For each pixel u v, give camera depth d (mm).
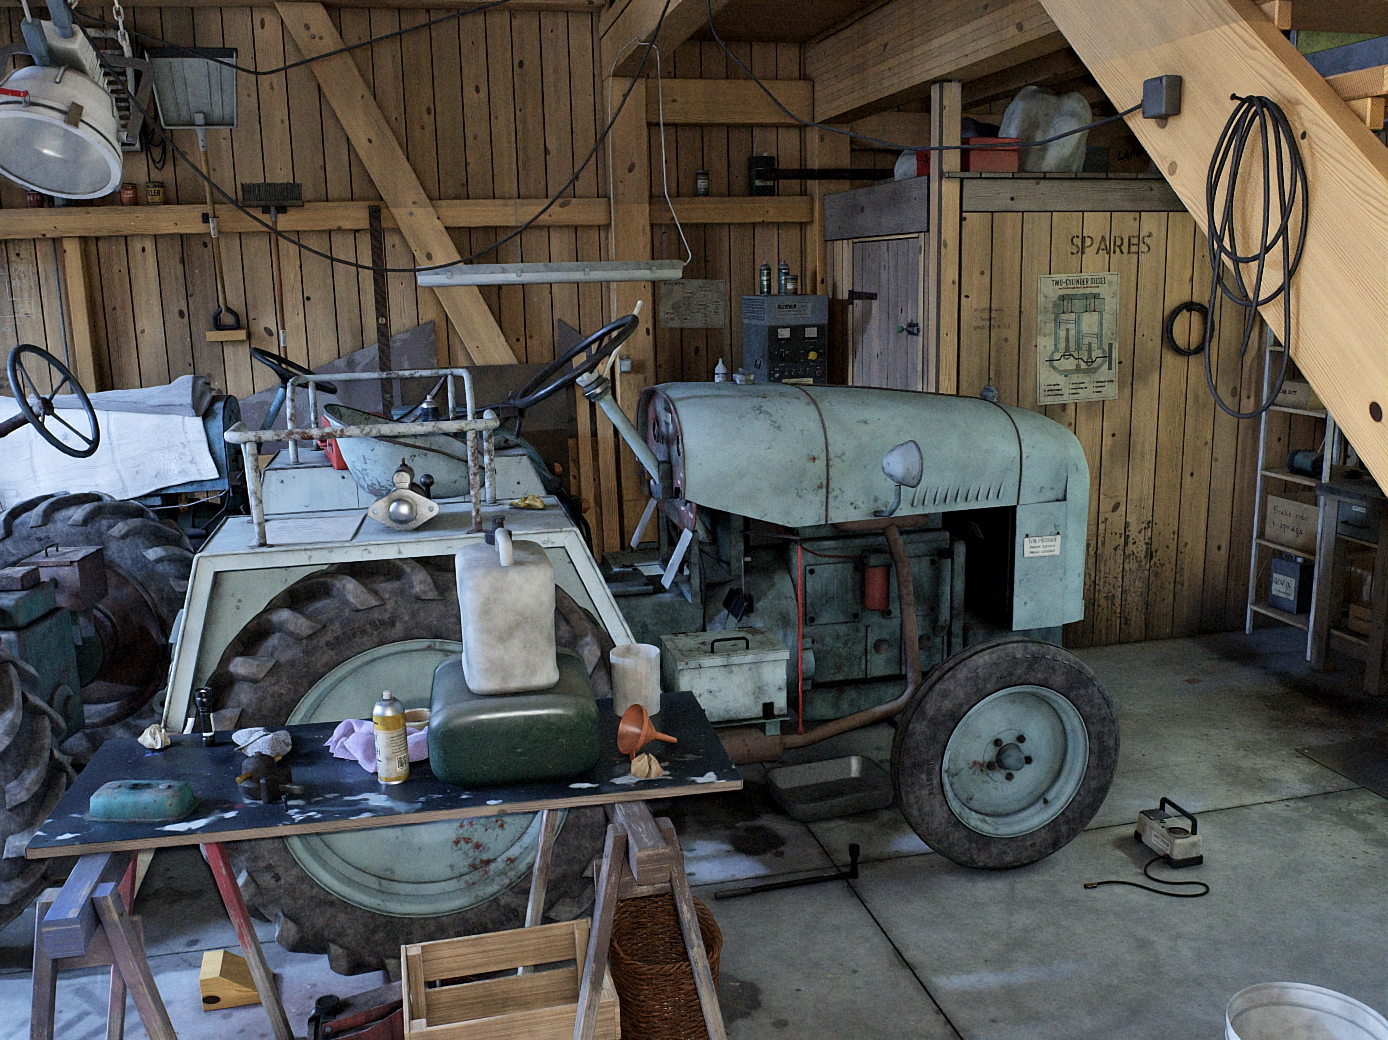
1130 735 4694
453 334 6491
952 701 3463
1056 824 3640
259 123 6058
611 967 2842
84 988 3124
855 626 3929
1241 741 4600
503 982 2758
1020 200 5267
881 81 5592
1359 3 1849
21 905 3179
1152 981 3063
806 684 3827
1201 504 5796
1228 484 5810
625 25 5633
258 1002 3056
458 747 2339
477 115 6295
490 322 6375
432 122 6251
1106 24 2168
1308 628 5498
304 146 6128
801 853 3811
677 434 3695
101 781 2449
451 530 2930
